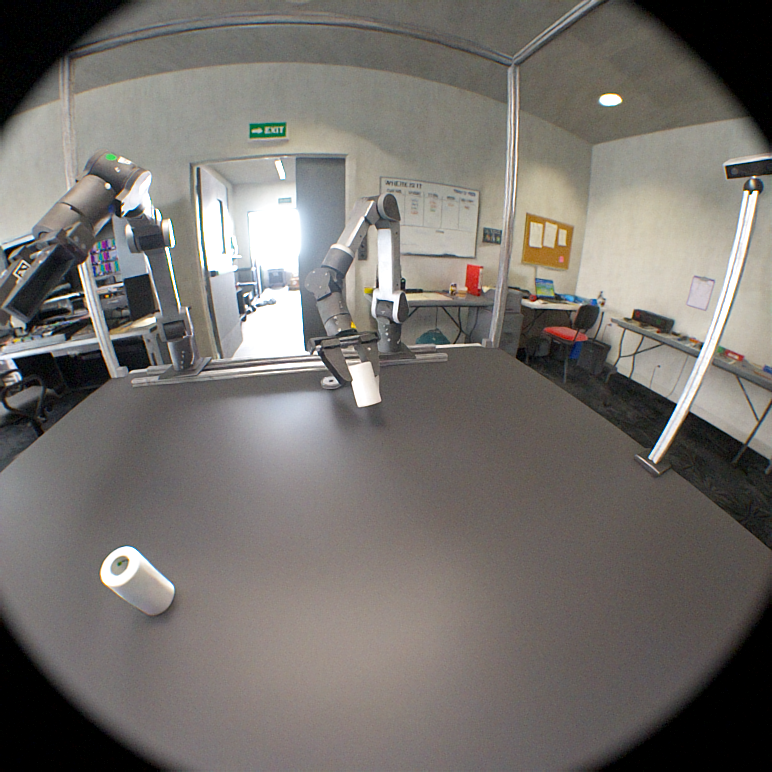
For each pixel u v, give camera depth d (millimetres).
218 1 735
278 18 359
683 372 1973
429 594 235
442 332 3062
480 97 1951
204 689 129
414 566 266
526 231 2736
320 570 258
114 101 1175
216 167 3801
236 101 1541
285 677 154
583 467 391
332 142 1930
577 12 266
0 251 1038
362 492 369
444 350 898
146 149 1487
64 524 230
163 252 477
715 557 189
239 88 1490
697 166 1359
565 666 147
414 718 128
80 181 167
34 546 185
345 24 404
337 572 258
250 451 434
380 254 678
